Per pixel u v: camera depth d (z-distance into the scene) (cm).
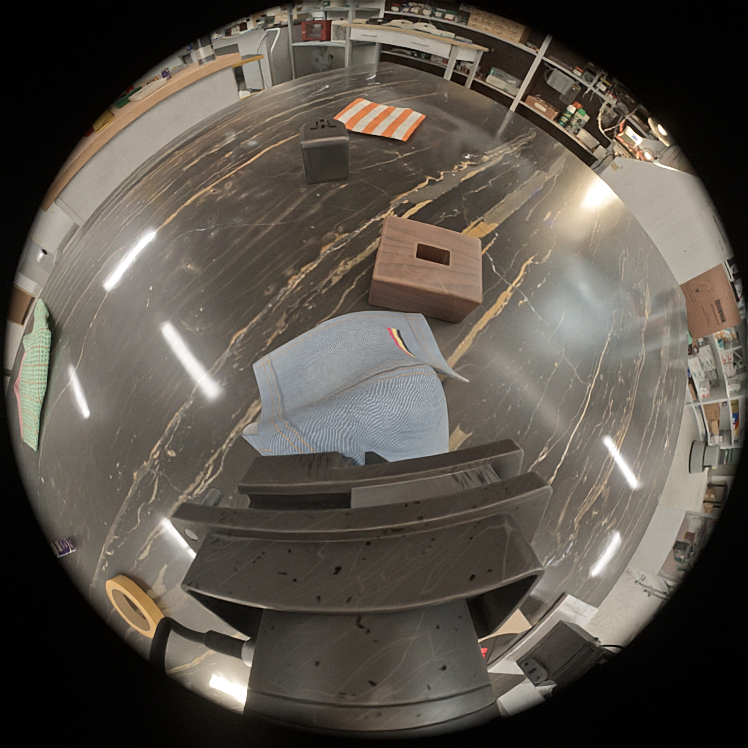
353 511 5.2
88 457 16.1
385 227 19.0
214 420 19.5
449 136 30.6
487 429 21.7
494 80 80.2
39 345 14.1
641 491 22.0
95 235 21.5
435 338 22.8
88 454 16.1
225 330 21.1
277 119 28.7
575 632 12.6
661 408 25.3
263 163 25.8
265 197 24.5
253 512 5.2
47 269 54.8
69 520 12.5
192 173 24.9
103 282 20.4
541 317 24.7
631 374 25.2
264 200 24.4
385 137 28.7
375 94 33.0
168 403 19.2
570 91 57.4
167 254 22.0
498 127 34.4
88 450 16.3
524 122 38.1
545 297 25.3
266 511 5.3
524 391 22.8
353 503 5.8
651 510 21.6
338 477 6.5
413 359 16.9
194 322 20.9
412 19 56.8
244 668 12.6
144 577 14.1
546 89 69.3
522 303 24.7
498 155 31.0
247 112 29.4
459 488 5.8
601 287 27.4
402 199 25.9
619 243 31.3
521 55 54.1
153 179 24.5
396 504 5.3
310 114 29.4
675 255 49.2
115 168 24.9
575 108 62.7
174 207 23.4
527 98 77.8
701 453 95.2
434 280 18.4
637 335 27.0
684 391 27.4
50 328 17.5
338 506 6.6
